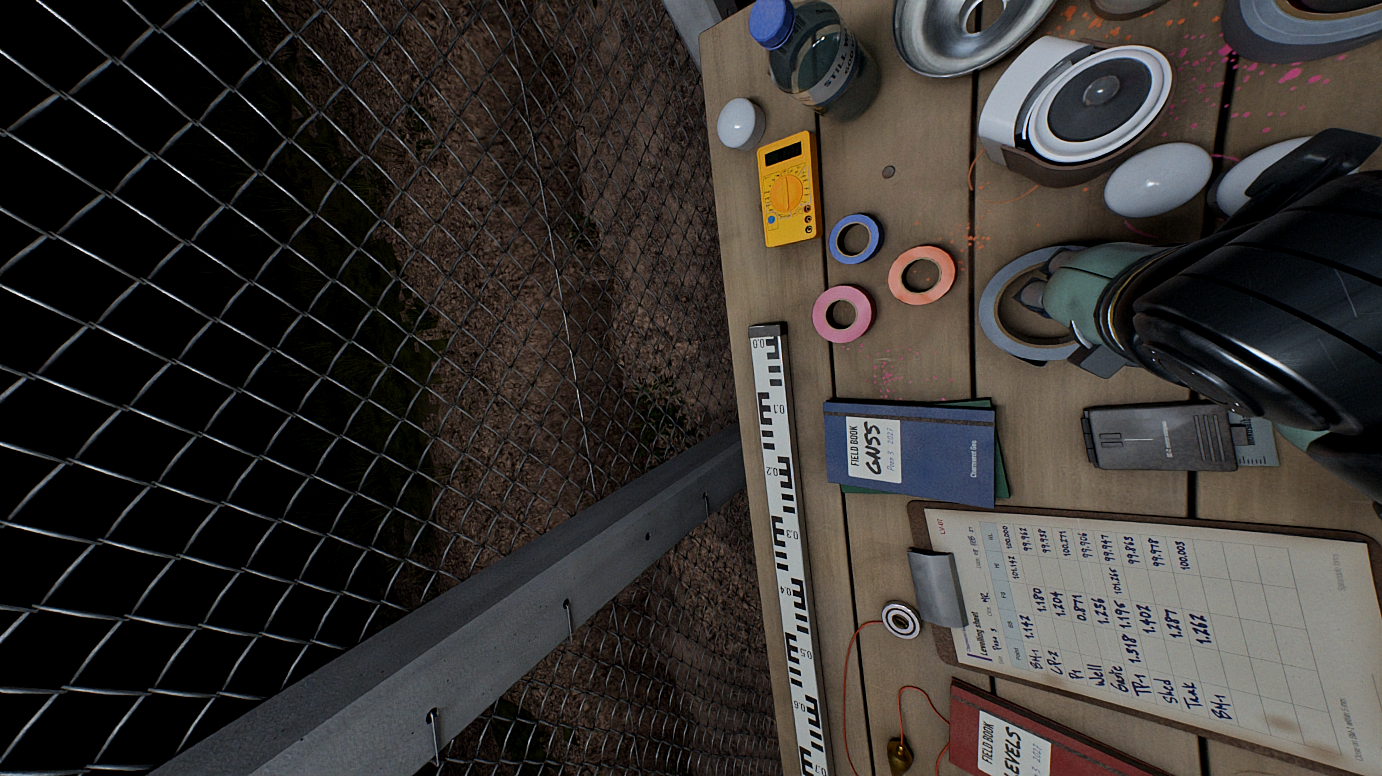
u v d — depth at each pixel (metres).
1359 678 0.474
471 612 0.623
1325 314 0.149
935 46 0.510
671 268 1.127
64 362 9.983
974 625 0.635
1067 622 0.577
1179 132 0.455
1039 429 0.552
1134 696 0.561
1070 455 0.542
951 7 0.502
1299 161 0.246
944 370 0.590
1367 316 0.146
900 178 0.574
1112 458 0.511
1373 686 0.472
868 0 0.560
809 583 0.754
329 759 0.487
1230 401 0.172
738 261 0.715
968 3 0.506
